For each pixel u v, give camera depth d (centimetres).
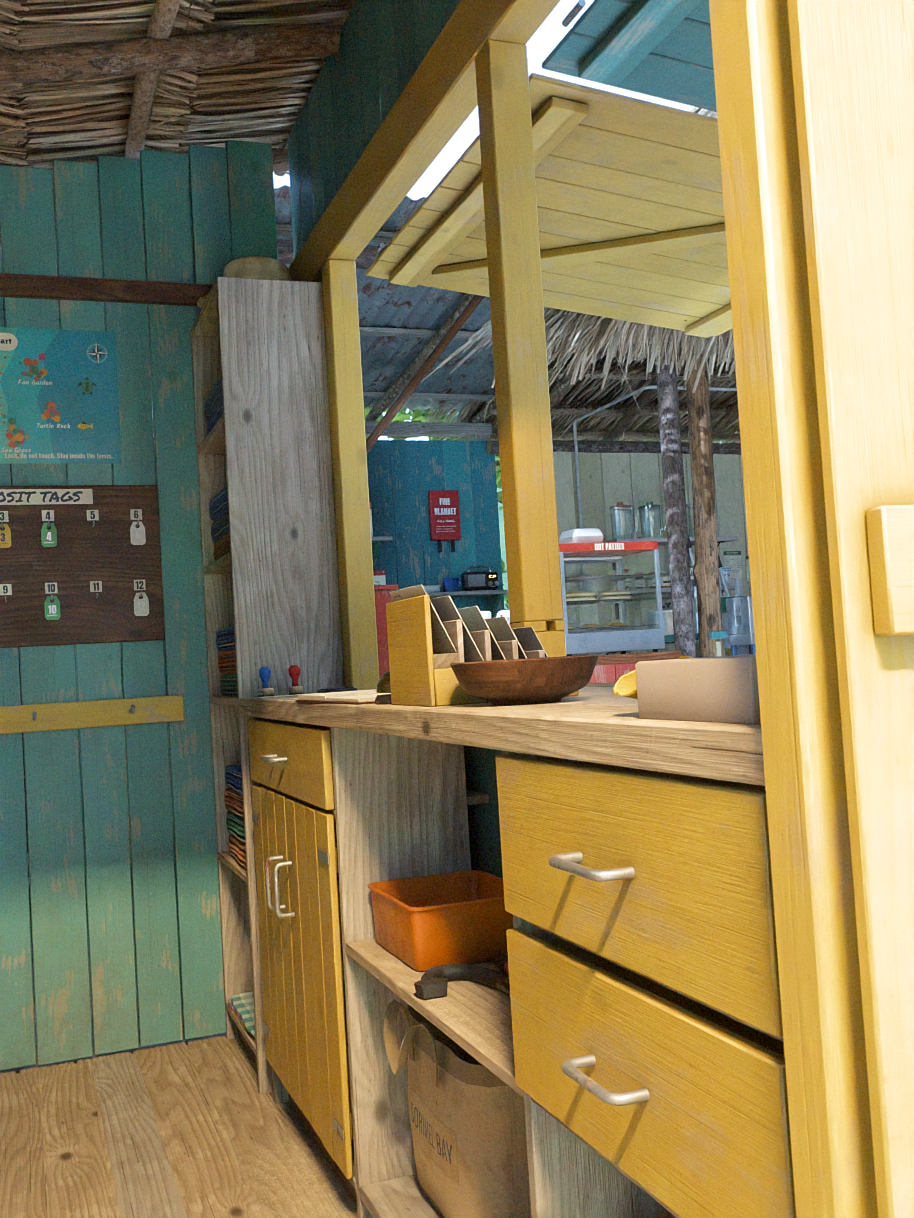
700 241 255.7
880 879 72.6
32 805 304.6
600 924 108.0
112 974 308.9
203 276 328.7
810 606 77.4
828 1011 75.9
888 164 76.2
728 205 82.0
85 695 310.9
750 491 80.9
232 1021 316.9
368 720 175.5
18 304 311.1
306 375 288.8
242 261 301.9
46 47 263.5
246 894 320.3
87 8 265.9
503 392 188.7
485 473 698.1
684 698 96.2
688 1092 94.6
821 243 74.1
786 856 78.8
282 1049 249.1
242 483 281.6
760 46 78.8
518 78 190.4
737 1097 88.0
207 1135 251.4
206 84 317.6
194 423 325.4
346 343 286.5
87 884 308.2
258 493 282.8
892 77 76.7
